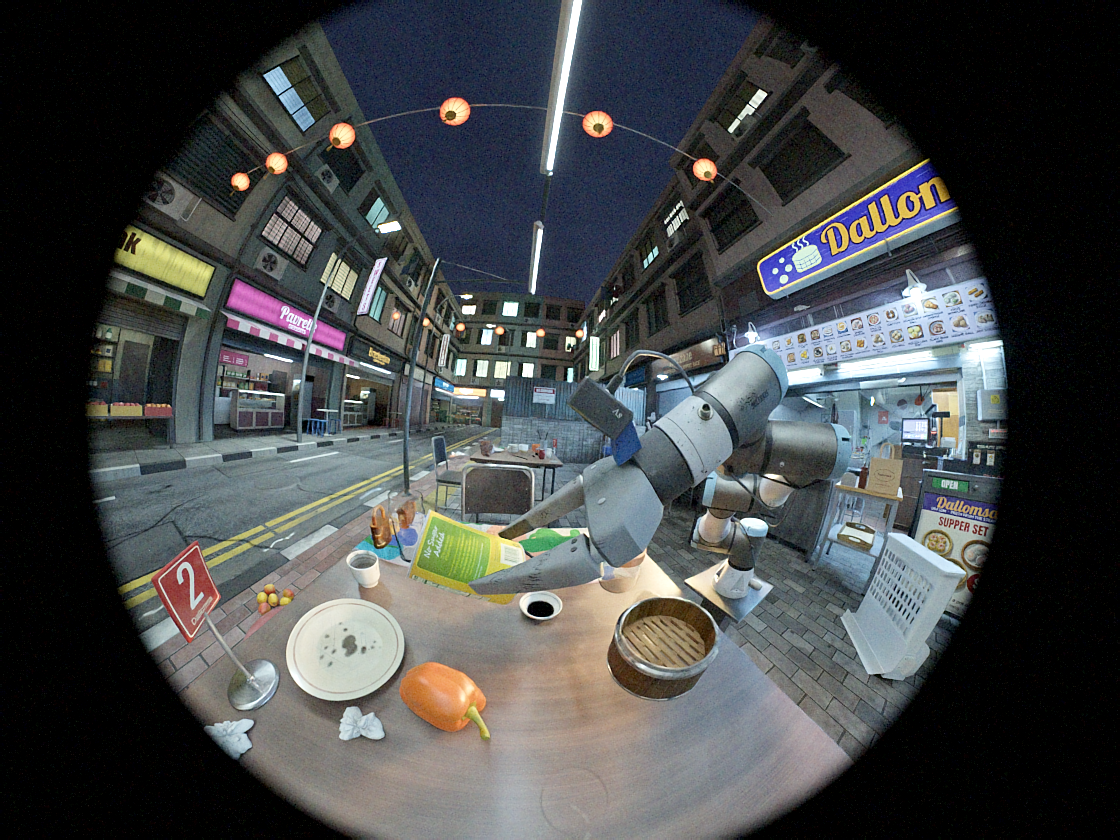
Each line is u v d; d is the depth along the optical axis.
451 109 0.588
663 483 0.137
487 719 0.087
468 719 0.077
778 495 0.197
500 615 0.281
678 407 0.158
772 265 1.970
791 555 0.935
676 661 0.117
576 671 0.169
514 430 5.763
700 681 0.107
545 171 0.858
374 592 0.241
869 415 1.740
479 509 1.093
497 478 1.151
